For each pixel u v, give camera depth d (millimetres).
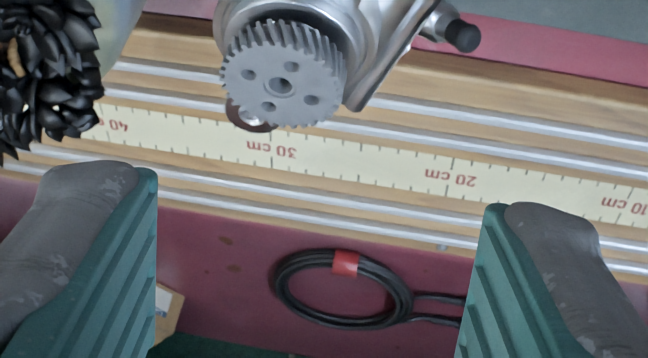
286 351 701
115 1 291
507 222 92
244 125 332
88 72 296
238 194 505
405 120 425
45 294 67
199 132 464
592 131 399
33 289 67
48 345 61
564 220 92
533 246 86
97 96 311
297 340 680
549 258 83
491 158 435
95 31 298
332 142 449
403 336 641
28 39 275
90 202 84
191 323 695
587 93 389
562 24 373
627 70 389
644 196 434
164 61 425
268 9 272
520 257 85
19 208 604
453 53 404
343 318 625
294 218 502
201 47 412
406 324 625
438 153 440
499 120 403
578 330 71
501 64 400
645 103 386
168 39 411
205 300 656
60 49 269
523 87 392
